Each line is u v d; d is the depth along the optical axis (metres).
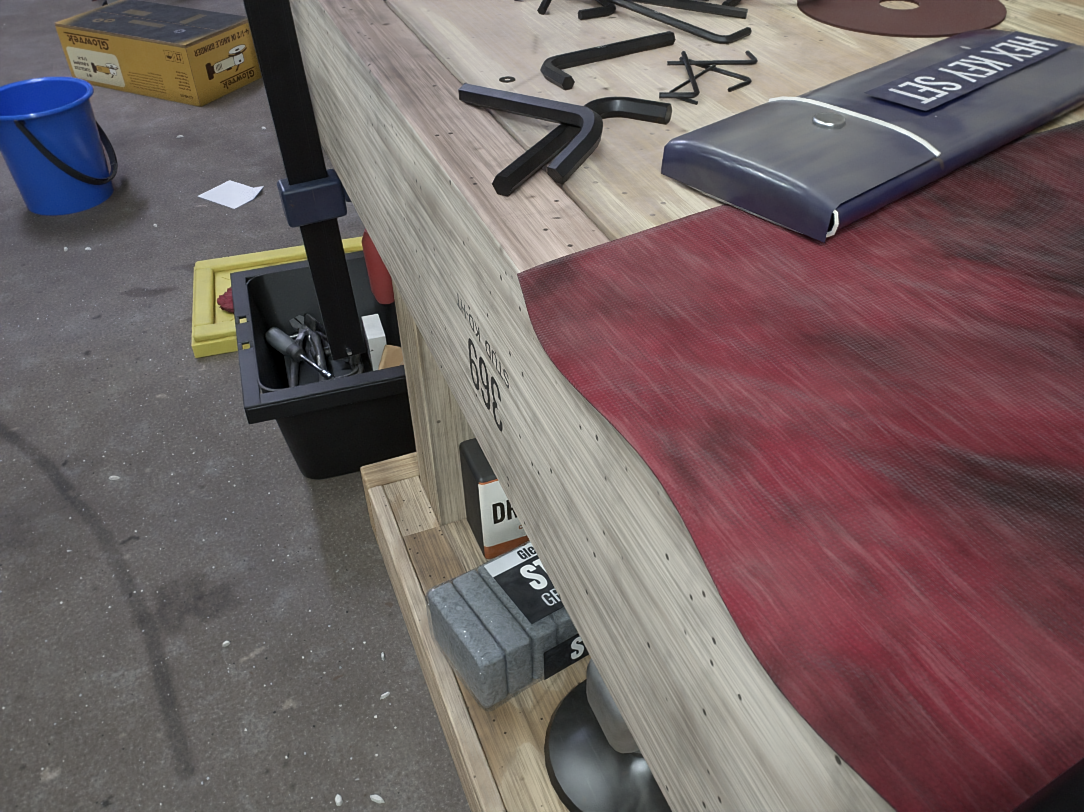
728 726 0.243
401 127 0.442
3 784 1.150
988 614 0.197
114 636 1.323
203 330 1.844
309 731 1.197
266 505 1.522
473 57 0.487
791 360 0.270
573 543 0.340
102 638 1.321
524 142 0.400
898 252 0.316
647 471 0.252
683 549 0.242
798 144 0.338
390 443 1.551
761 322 0.286
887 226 0.331
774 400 0.256
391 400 1.484
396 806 1.115
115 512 1.519
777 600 0.202
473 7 0.557
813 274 0.307
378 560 1.422
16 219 2.350
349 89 0.554
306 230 0.787
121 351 1.879
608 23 0.526
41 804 1.129
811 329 0.282
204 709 1.226
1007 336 0.276
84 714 1.225
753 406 0.254
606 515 0.295
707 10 0.528
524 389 0.351
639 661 0.301
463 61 0.482
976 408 0.251
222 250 2.196
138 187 2.477
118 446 1.648
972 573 0.206
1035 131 0.394
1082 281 0.299
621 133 0.404
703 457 0.238
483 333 0.390
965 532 0.216
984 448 0.238
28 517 1.515
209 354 1.857
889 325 0.283
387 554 0.934
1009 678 0.185
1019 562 0.208
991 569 0.207
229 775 1.152
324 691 1.243
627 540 0.282
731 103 0.428
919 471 0.232
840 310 0.290
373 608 1.350
